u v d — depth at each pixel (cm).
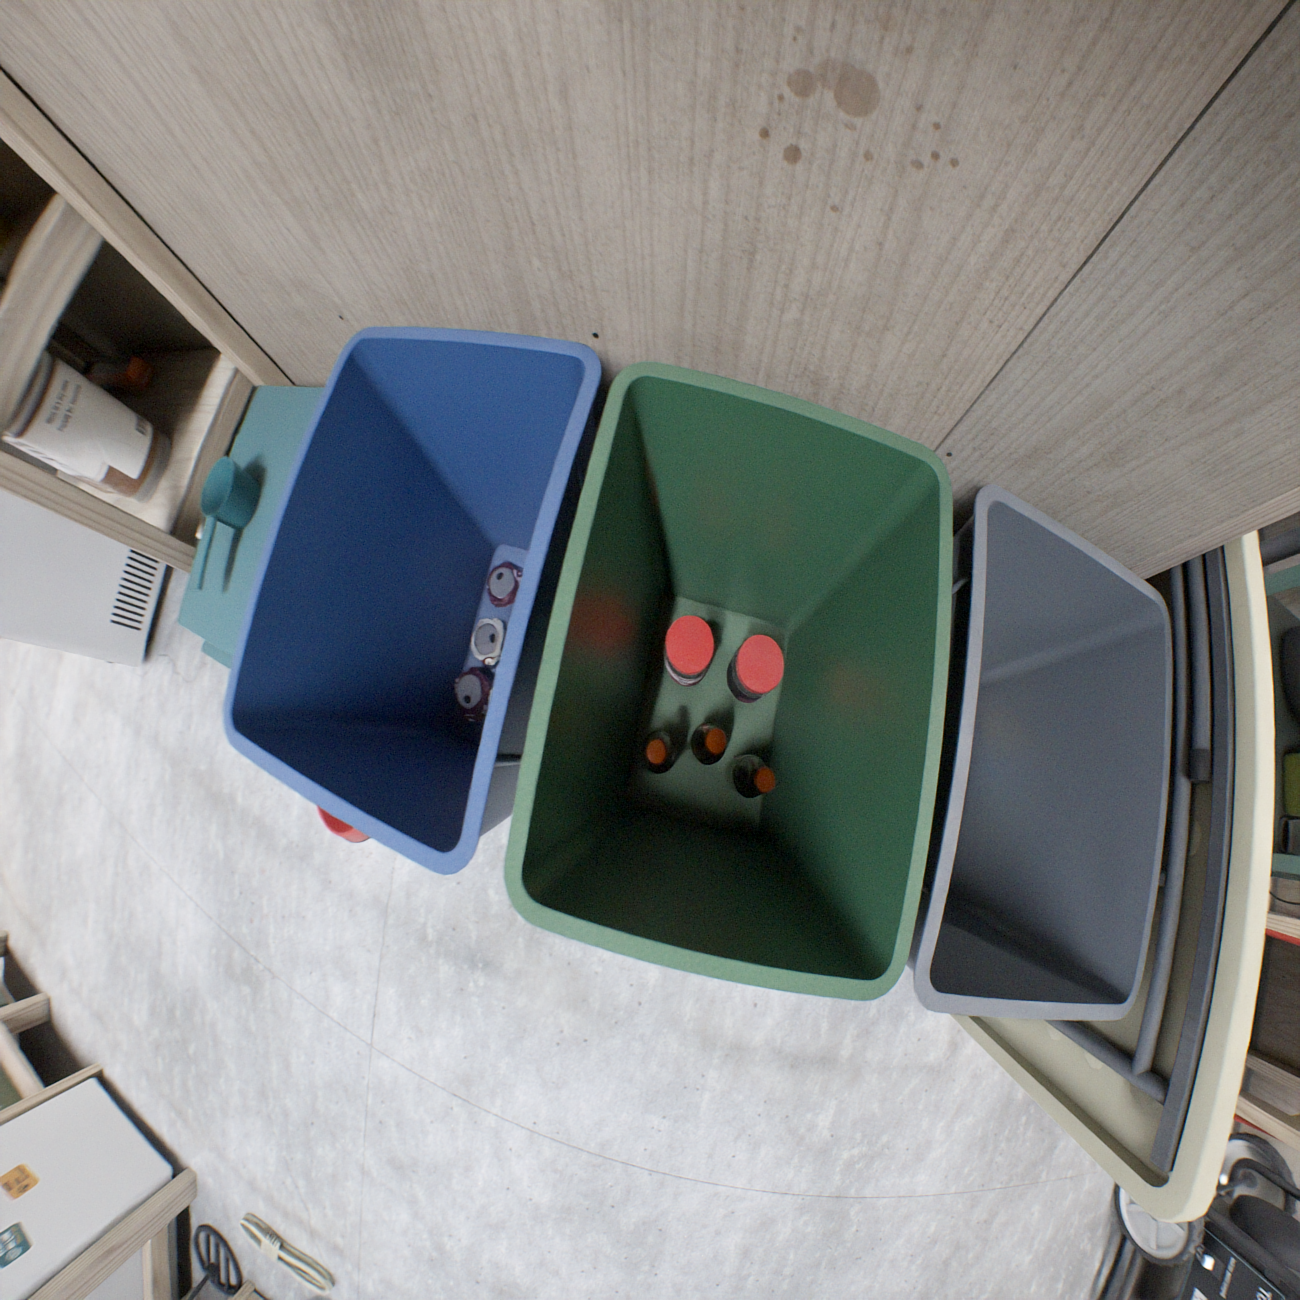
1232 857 24.3
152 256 28.6
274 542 37.4
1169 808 35.1
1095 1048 34.4
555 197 28.8
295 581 41.5
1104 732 43.9
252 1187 64.8
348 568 49.9
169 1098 66.8
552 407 47.6
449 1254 65.8
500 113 22.4
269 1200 64.6
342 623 50.6
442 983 76.8
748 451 45.7
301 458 38.6
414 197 29.0
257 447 48.5
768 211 26.4
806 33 15.2
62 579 55.7
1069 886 43.9
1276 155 8.0
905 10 12.6
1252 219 10.5
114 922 73.9
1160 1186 20.5
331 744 46.1
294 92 18.8
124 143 18.3
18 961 68.2
